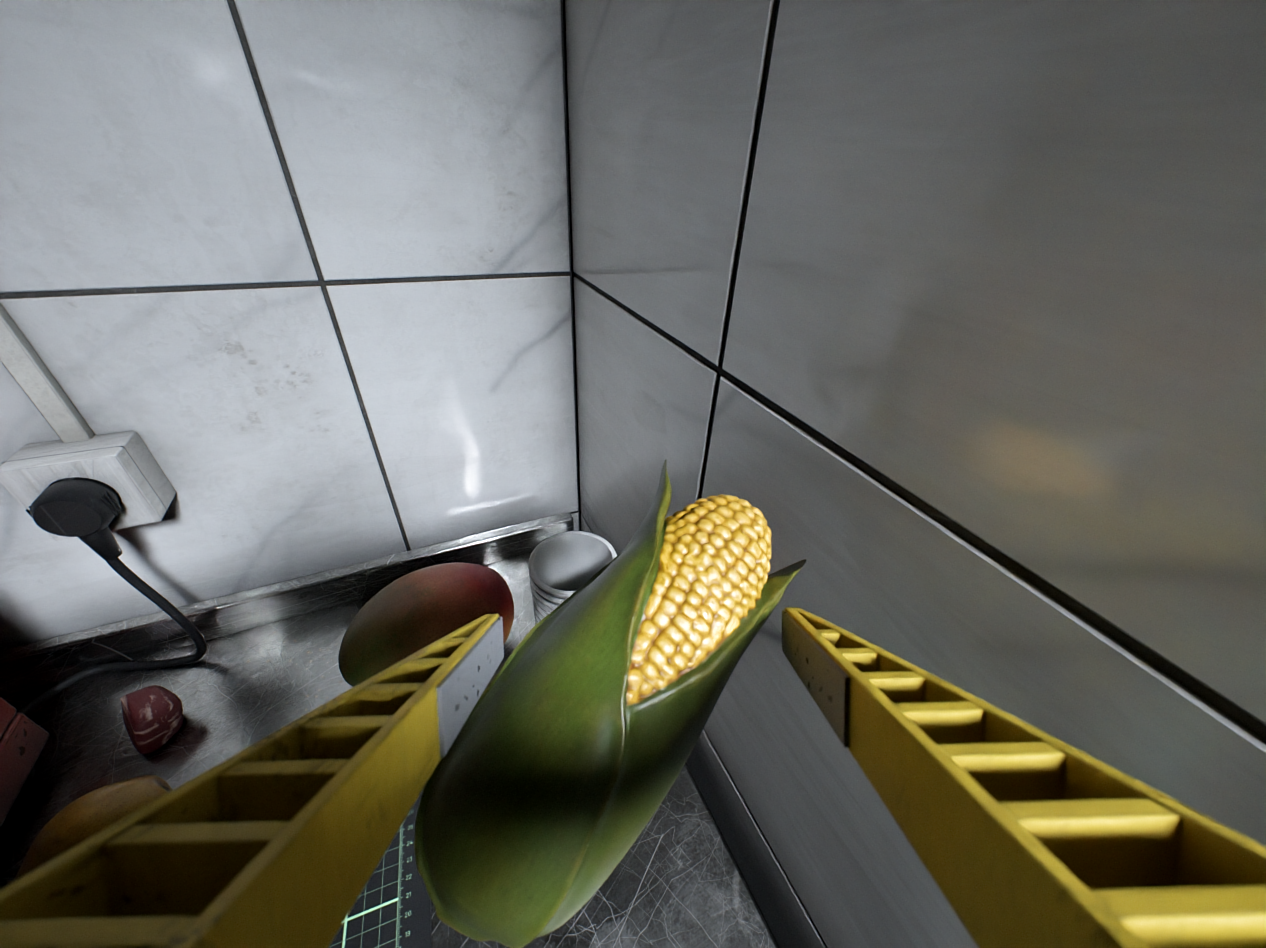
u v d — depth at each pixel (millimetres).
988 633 154
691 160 245
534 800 108
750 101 199
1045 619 137
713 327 258
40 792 344
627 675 116
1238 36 87
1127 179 104
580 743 111
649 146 279
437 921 299
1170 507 108
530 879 106
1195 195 96
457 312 426
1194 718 112
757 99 196
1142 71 99
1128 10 99
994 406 138
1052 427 126
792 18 172
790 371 212
